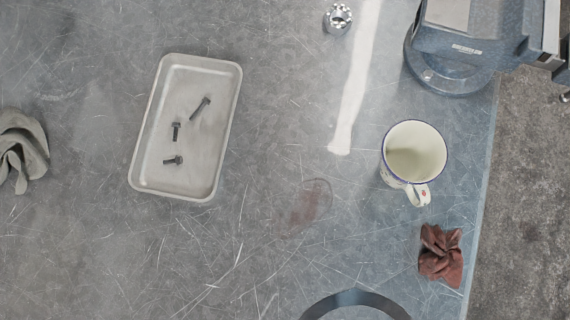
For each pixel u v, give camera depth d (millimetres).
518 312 1603
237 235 787
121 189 809
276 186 810
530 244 1667
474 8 758
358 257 777
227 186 810
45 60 877
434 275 745
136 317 751
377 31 889
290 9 903
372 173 815
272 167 819
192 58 834
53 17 903
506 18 730
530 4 711
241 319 751
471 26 749
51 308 754
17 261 775
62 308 754
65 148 829
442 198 803
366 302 756
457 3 757
